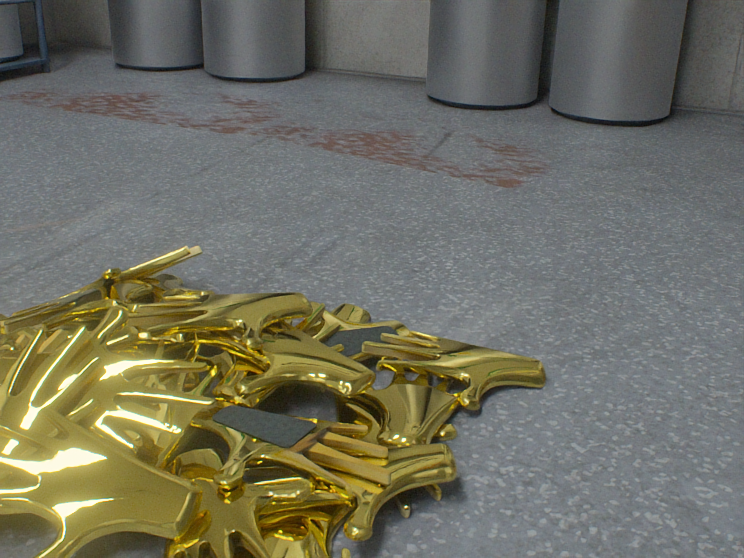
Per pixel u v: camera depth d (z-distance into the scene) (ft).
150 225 2.926
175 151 3.819
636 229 3.022
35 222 2.923
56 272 2.532
